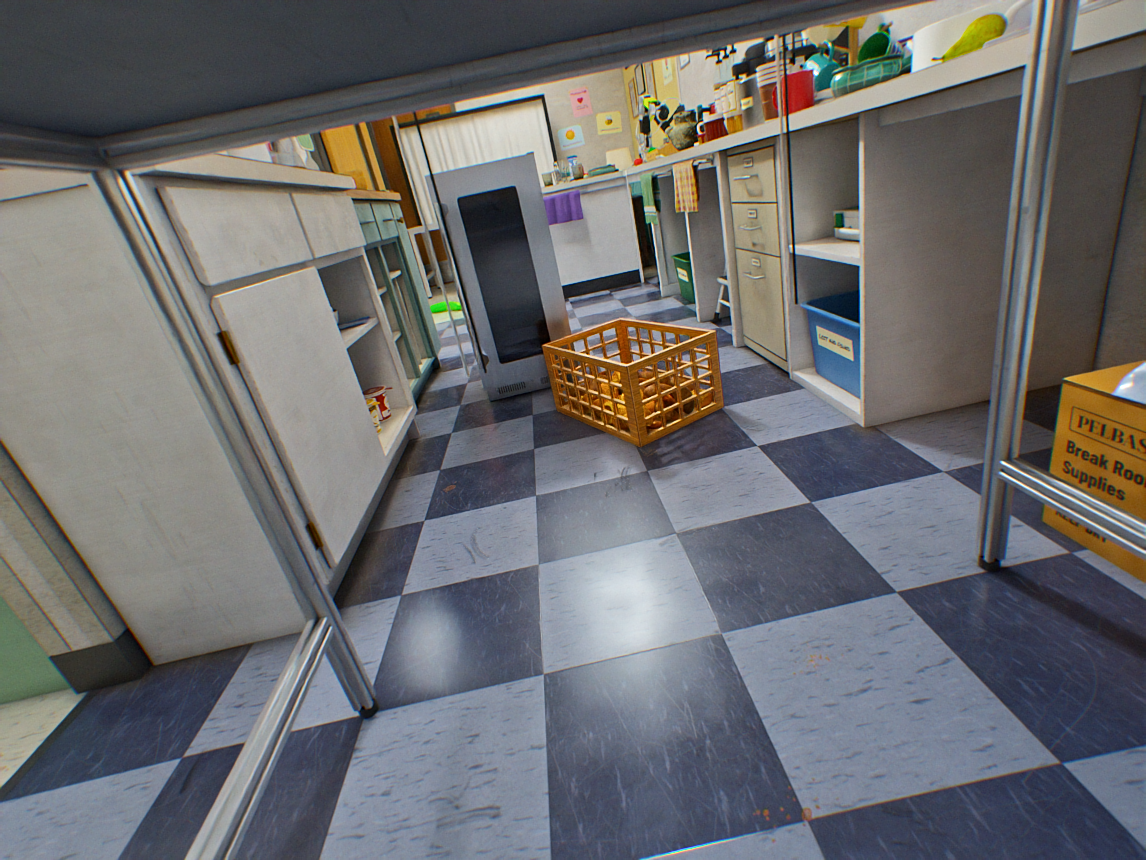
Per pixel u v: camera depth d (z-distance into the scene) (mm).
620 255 4089
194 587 1082
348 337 1607
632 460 1558
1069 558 924
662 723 793
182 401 945
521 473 1621
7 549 982
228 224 992
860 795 656
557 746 792
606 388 1825
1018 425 825
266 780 613
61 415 934
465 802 743
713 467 1433
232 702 999
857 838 617
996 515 884
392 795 773
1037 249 726
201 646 1135
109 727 1006
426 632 1070
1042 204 705
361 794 784
